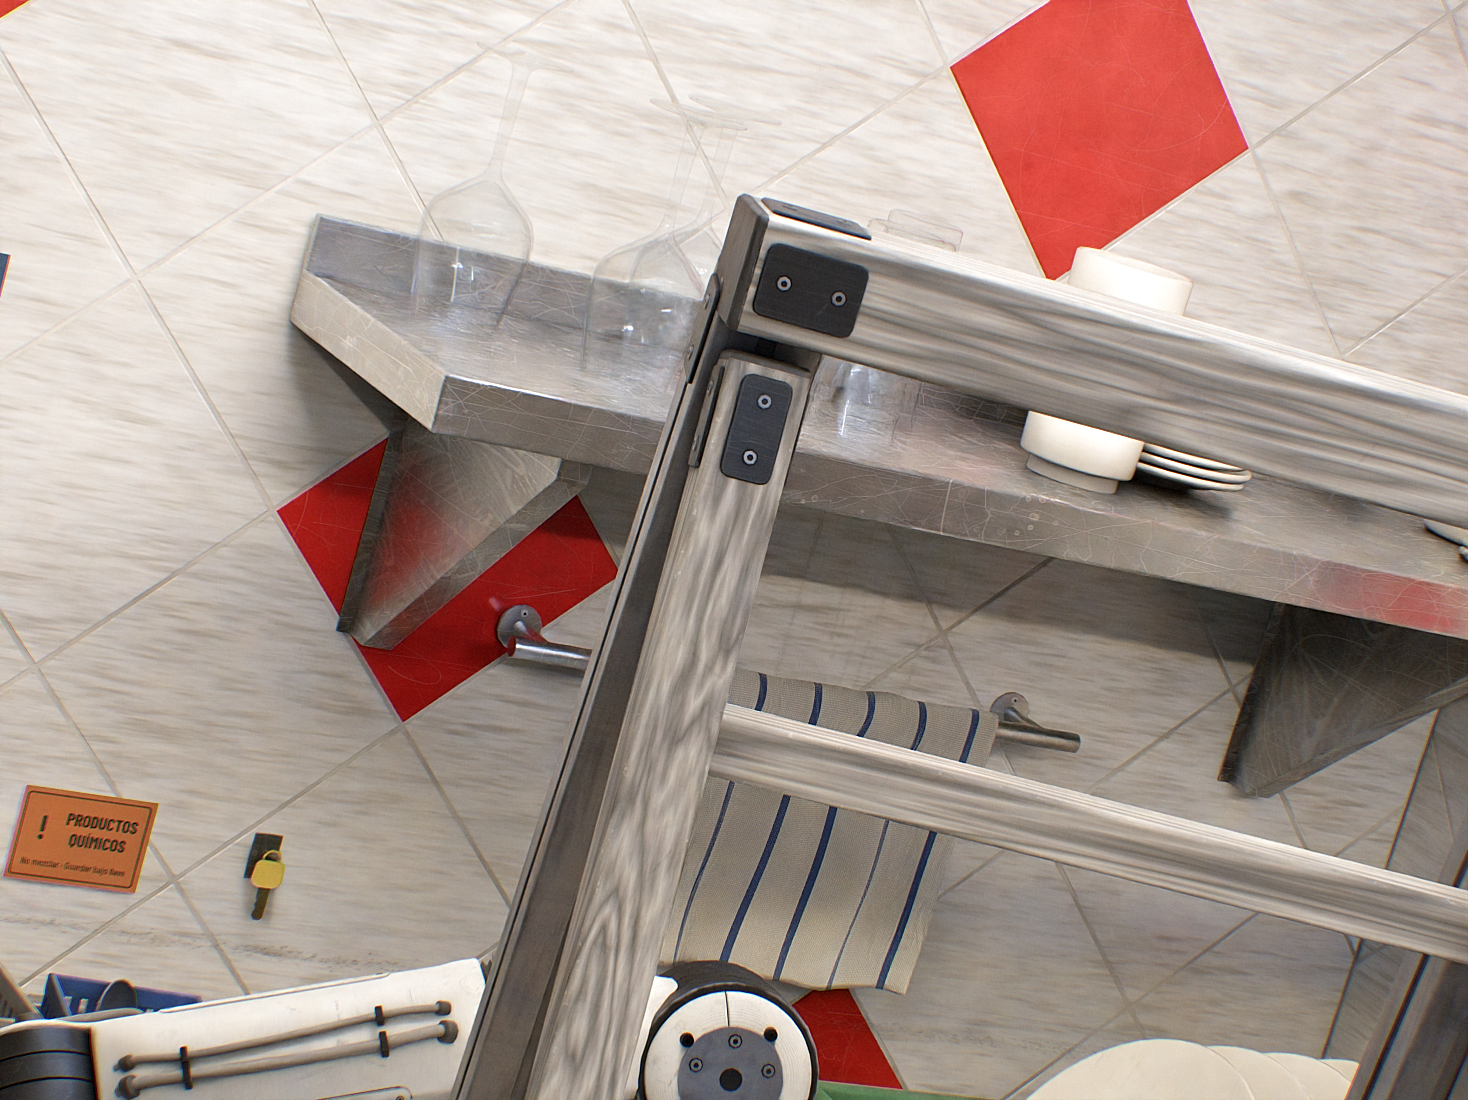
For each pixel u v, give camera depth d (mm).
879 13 2753
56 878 2677
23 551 2597
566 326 2706
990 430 2826
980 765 2899
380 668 2740
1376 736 2962
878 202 2800
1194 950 3139
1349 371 1613
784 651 2882
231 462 2643
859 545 2882
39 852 2666
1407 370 3053
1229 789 3104
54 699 2640
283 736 2723
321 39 2578
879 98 2774
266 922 2762
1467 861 1736
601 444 2422
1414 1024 1742
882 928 2911
